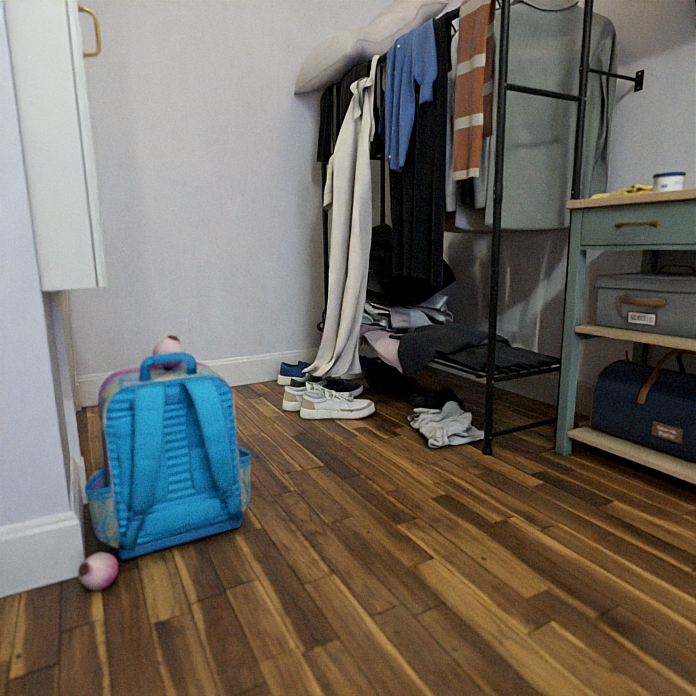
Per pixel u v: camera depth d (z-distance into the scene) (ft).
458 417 6.050
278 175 8.179
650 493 4.573
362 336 7.240
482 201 5.819
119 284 7.354
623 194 4.659
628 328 4.840
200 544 3.892
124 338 7.506
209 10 7.310
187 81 7.330
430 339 6.301
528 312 7.388
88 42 6.698
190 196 7.608
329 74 7.166
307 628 3.021
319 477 4.996
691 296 4.322
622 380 5.053
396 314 7.483
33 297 3.188
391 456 5.464
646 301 4.567
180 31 7.181
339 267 6.762
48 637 2.981
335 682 2.643
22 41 2.979
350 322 6.659
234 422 3.931
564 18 5.510
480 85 4.954
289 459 5.428
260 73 7.786
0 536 3.293
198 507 3.813
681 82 5.273
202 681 2.661
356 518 4.232
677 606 3.153
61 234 3.231
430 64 5.484
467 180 5.947
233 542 3.913
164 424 3.668
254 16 7.609
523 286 7.419
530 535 3.944
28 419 3.286
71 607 3.228
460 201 6.246
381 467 5.197
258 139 7.937
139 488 3.385
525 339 7.491
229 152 7.765
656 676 2.647
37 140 3.092
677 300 4.425
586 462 5.244
